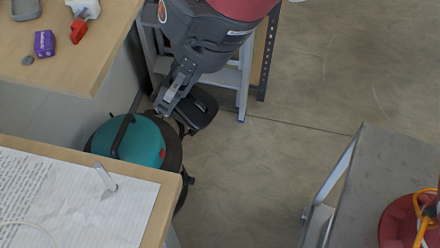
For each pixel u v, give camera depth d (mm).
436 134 1650
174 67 451
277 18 1295
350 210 719
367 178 755
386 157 781
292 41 1951
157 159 1110
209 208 1468
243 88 1463
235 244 1394
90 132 1313
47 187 561
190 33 347
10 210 542
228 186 1518
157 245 518
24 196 554
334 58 1888
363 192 739
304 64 1866
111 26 634
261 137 1641
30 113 960
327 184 1096
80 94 571
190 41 359
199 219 1445
